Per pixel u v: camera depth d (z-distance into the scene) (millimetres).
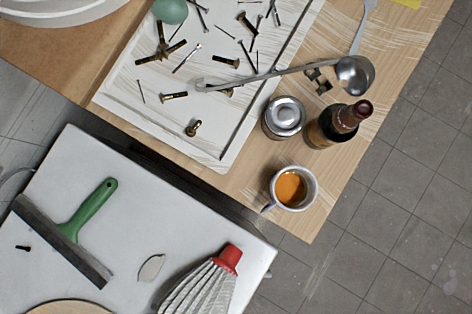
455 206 1674
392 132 1696
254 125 841
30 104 807
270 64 826
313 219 827
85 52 392
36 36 394
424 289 1649
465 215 1671
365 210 1673
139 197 830
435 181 1681
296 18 833
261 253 822
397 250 1661
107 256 822
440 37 1726
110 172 834
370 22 857
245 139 791
